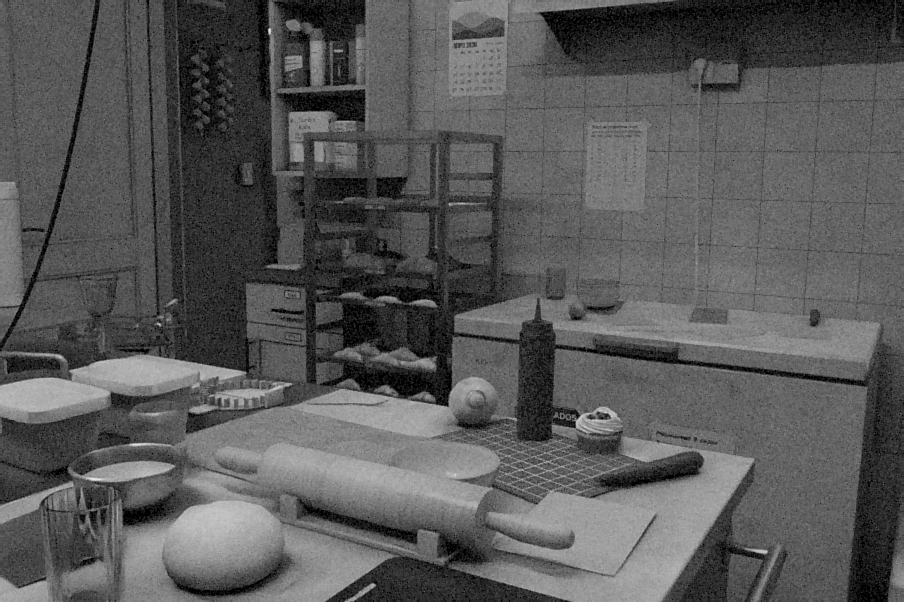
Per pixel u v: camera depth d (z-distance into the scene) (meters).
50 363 1.685
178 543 0.777
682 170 2.760
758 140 2.633
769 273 2.665
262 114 4.818
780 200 2.622
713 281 2.754
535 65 2.968
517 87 3.012
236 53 4.600
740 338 2.164
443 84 3.158
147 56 3.895
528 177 3.033
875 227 2.500
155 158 4.028
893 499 2.564
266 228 4.929
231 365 4.773
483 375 2.434
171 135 4.172
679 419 2.164
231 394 1.459
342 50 3.083
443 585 0.764
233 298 4.742
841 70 2.494
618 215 2.886
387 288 2.993
